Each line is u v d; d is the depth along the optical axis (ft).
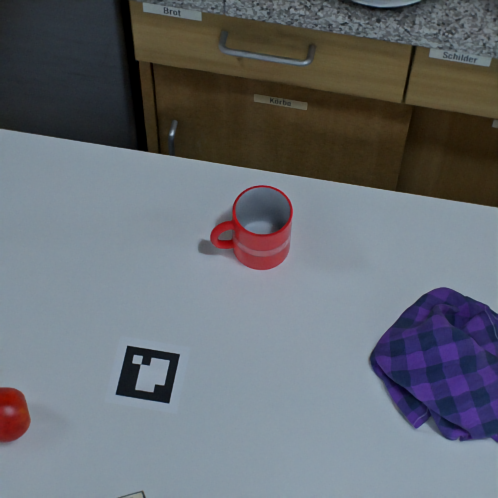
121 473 5.118
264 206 5.583
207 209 5.747
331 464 5.143
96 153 5.895
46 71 6.489
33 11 6.075
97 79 6.462
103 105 6.657
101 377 5.328
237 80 6.267
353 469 5.133
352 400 5.284
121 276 5.571
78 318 5.466
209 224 5.707
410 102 6.017
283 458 5.155
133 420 5.233
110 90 6.524
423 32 5.462
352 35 5.574
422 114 6.351
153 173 5.842
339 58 5.833
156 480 5.104
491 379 5.147
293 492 5.083
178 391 5.298
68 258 5.614
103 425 5.221
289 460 5.151
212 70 6.105
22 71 6.532
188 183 5.816
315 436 5.203
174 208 5.748
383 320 5.472
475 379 5.120
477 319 5.311
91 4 5.941
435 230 5.700
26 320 5.459
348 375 5.341
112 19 6.009
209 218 5.723
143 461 5.144
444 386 5.122
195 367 5.354
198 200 5.771
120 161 5.874
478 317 5.313
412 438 5.202
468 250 5.649
